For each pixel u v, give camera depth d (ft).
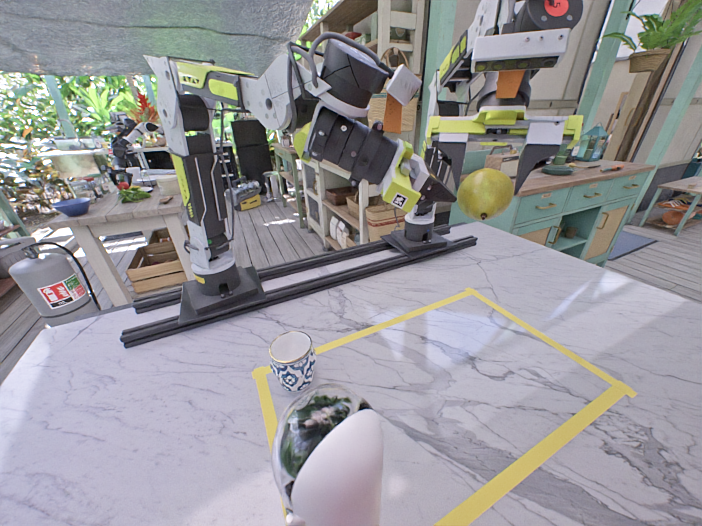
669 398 1.446
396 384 1.564
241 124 13.558
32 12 8.619
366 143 1.000
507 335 1.880
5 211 7.297
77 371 1.705
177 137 1.498
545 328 1.930
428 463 1.209
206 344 1.879
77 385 1.614
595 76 6.383
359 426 0.501
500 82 1.072
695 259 7.848
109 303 6.705
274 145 11.528
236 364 1.720
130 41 10.773
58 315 4.585
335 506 0.456
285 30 11.116
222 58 12.912
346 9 5.569
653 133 9.445
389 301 2.253
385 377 1.607
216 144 13.396
